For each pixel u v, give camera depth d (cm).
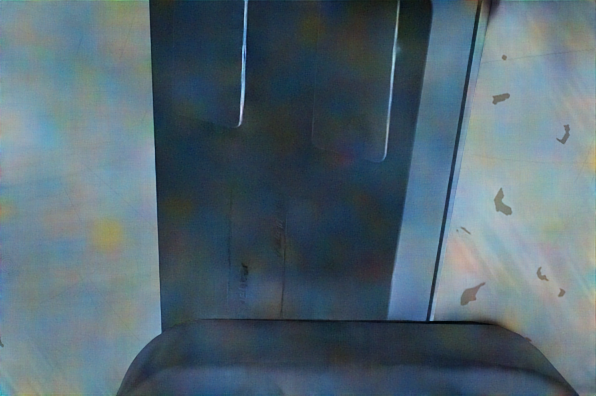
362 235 32.5
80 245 44.2
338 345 15.6
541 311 39.3
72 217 43.9
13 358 47.1
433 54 30.6
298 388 14.6
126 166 42.4
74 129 42.6
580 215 37.7
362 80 30.9
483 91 37.4
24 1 41.5
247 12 31.4
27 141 43.4
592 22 35.6
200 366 14.6
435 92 31.3
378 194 32.0
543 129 37.2
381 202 32.0
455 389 14.6
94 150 42.6
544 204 38.0
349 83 31.1
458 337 16.2
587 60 36.0
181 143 33.4
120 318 44.8
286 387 14.6
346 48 30.8
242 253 33.9
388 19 30.2
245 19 31.4
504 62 36.9
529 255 38.7
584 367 39.5
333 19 30.6
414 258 33.4
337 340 15.8
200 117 32.8
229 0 31.4
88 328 45.4
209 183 33.5
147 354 16.1
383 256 32.5
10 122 43.4
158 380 14.6
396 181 31.7
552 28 36.1
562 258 38.4
